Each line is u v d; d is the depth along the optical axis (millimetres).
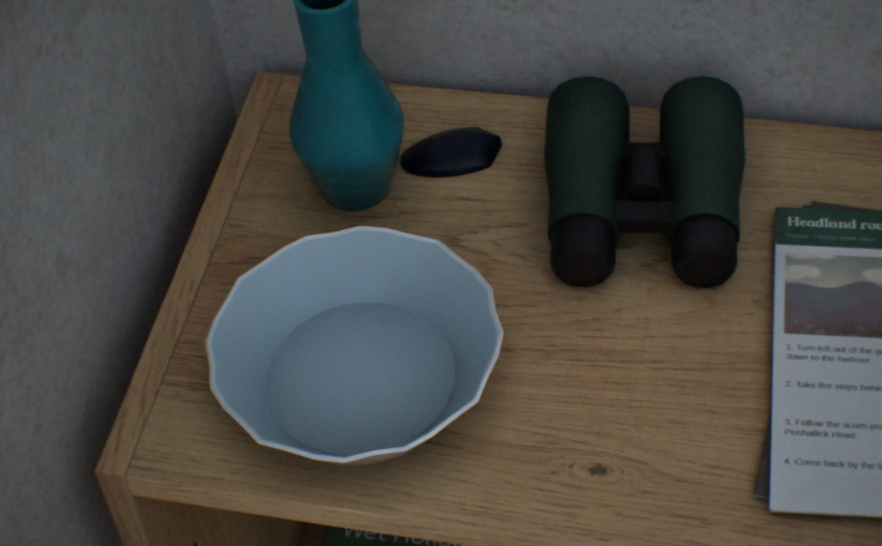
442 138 1110
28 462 967
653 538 926
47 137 947
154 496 987
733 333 1009
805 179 1081
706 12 1085
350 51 1011
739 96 1081
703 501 938
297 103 1049
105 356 1060
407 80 1183
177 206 1151
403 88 1161
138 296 1101
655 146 1061
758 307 1020
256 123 1151
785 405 966
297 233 1085
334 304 1038
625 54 1124
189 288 1064
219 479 972
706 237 1006
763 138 1106
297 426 985
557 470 958
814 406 964
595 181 1037
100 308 1044
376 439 975
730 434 964
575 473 956
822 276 1022
